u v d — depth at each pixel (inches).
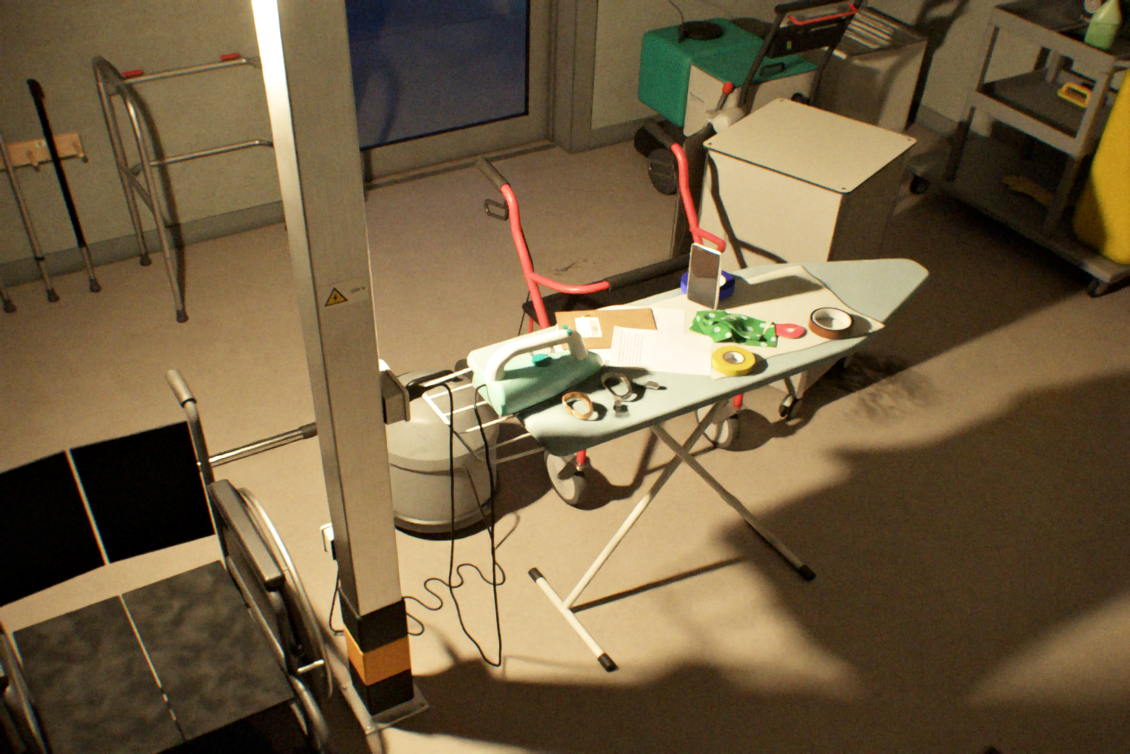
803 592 122.95
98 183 160.75
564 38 188.22
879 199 133.74
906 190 193.31
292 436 138.37
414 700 110.19
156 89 156.83
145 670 89.42
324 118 68.03
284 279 166.75
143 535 95.35
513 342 99.89
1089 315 165.75
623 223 182.04
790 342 101.04
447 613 119.24
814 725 109.89
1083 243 168.68
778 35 159.43
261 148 169.97
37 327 155.85
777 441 142.05
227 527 94.44
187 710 86.69
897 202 190.00
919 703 112.23
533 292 121.02
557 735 108.16
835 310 103.32
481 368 96.94
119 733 84.96
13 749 85.75
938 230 183.29
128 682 88.50
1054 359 157.14
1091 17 164.67
